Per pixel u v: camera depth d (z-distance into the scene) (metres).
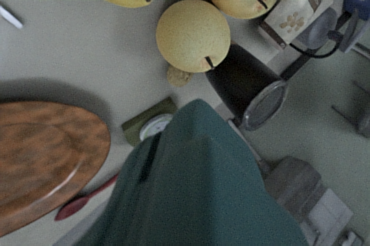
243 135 1.879
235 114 0.267
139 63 0.271
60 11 0.194
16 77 0.191
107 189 0.328
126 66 0.261
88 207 0.318
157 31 0.235
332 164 1.564
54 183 0.250
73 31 0.207
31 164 0.228
